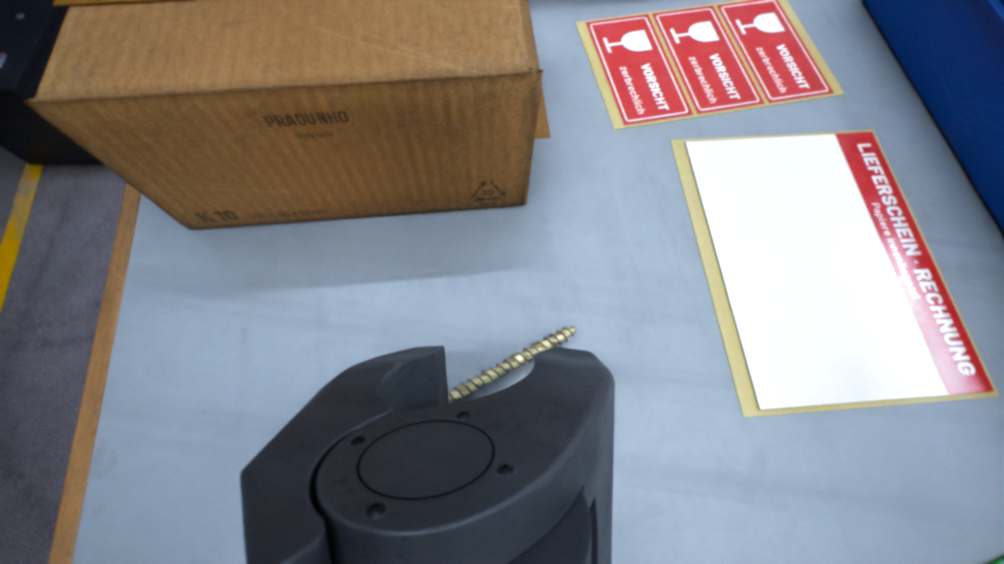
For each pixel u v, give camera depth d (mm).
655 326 250
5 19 1109
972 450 228
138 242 263
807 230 272
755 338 246
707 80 315
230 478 218
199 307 249
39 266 1174
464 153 223
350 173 229
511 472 82
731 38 331
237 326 246
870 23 340
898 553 211
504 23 190
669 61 321
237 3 192
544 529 82
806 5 346
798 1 348
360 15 191
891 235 271
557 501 85
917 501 219
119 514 212
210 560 205
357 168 226
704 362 243
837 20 341
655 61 321
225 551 207
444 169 233
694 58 323
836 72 321
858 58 327
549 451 89
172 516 212
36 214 1230
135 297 251
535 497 79
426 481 81
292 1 193
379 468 85
